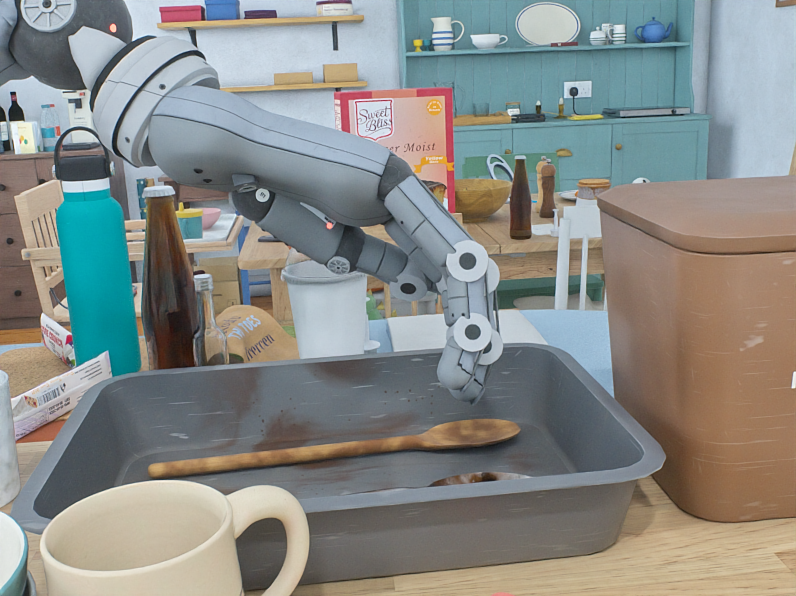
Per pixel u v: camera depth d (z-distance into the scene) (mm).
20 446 745
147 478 671
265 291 4908
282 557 511
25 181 4247
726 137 4708
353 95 2322
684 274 532
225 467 668
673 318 554
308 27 4595
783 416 548
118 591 368
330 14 4372
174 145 529
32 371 1027
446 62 4679
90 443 630
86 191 932
